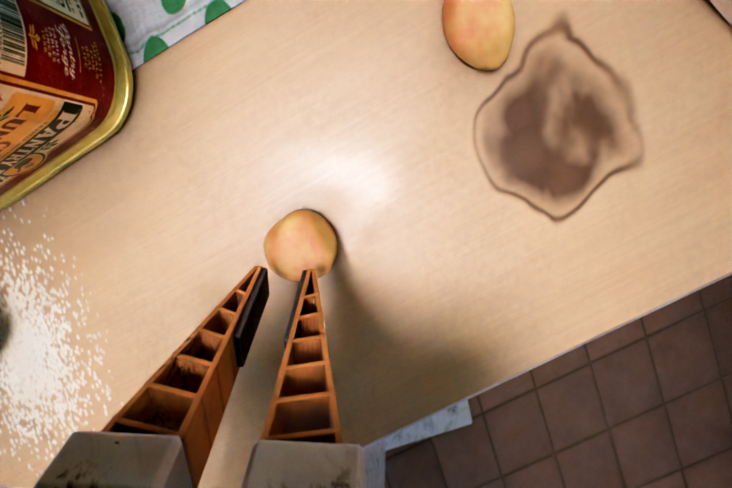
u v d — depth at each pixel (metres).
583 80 0.155
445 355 0.169
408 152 0.162
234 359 0.111
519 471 1.066
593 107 0.155
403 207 0.164
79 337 0.178
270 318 0.172
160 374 0.094
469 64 0.151
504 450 1.063
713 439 1.027
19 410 0.183
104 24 0.156
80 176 0.171
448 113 0.159
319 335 0.108
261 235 0.169
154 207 0.170
